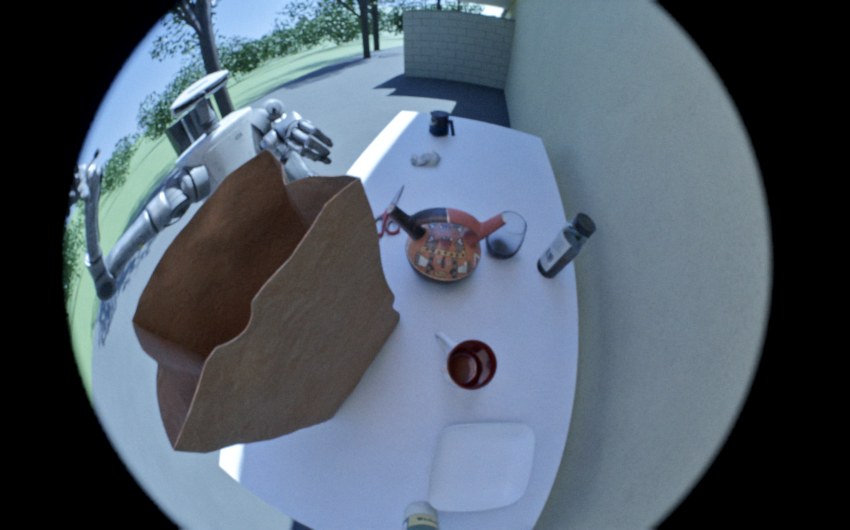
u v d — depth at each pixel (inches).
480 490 10.02
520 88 77.42
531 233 22.64
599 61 15.01
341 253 6.38
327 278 6.10
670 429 3.84
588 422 13.07
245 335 3.98
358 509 9.14
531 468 9.86
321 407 9.91
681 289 7.54
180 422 2.47
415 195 25.32
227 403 3.61
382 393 14.74
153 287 4.17
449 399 14.52
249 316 10.28
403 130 34.58
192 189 14.78
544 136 44.79
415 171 27.83
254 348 4.37
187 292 6.00
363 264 7.98
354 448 12.28
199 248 6.16
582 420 14.06
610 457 7.79
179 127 12.21
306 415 8.65
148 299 3.92
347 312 8.76
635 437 6.68
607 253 18.77
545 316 17.75
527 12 49.77
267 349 4.79
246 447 10.66
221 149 16.75
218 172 17.81
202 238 6.18
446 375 12.89
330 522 7.89
